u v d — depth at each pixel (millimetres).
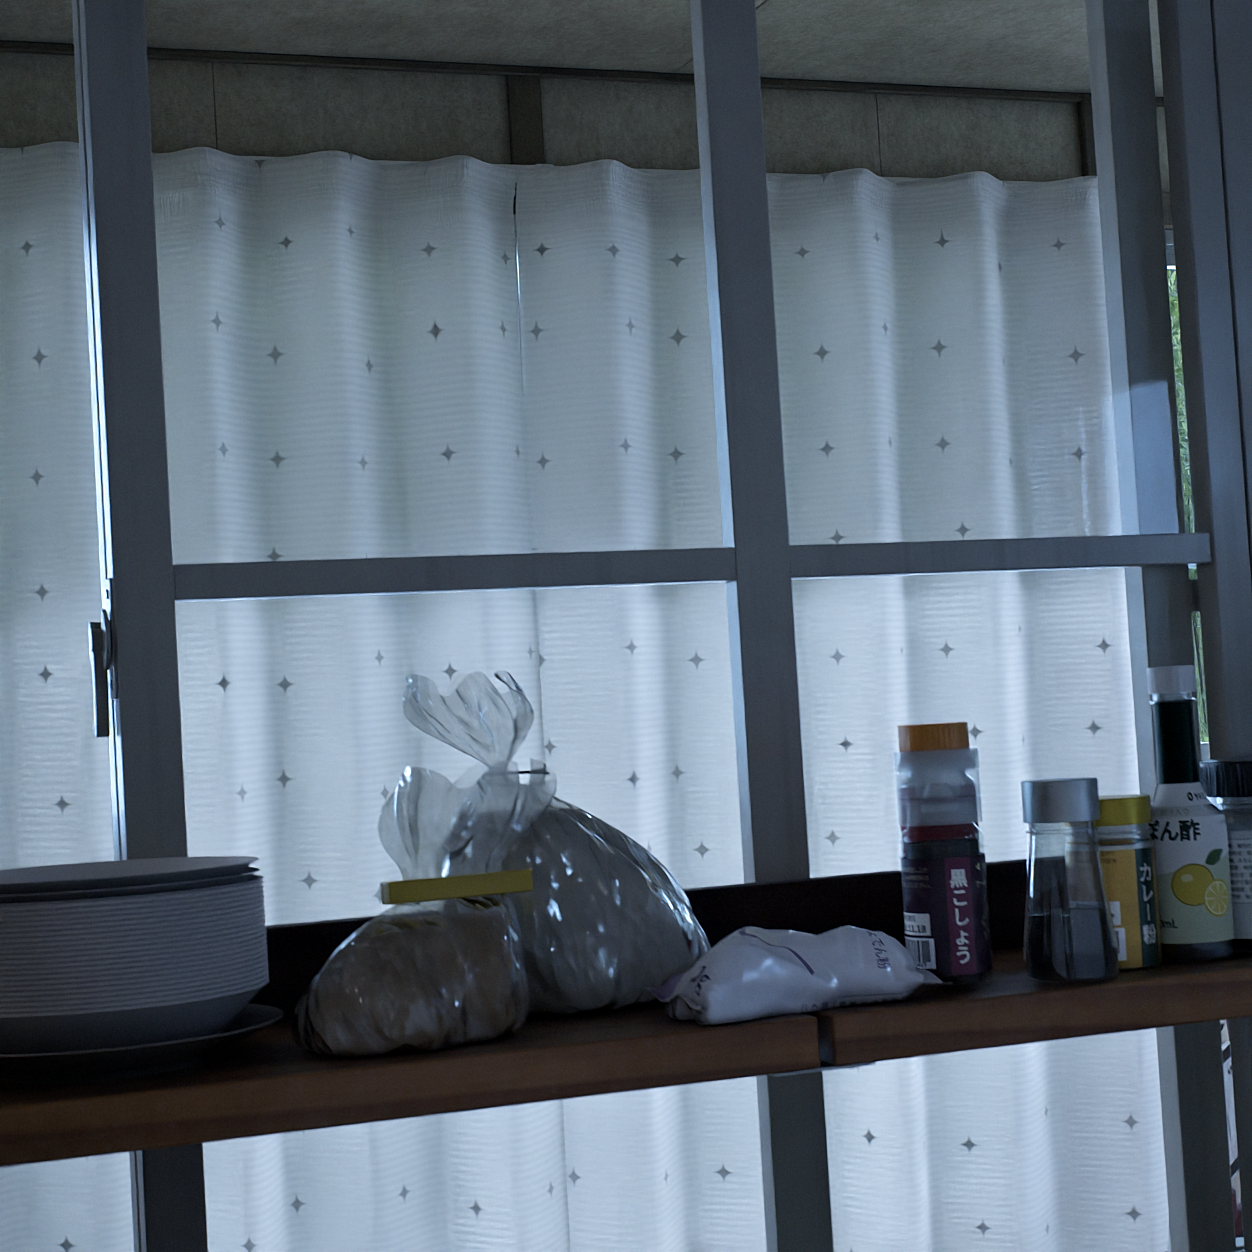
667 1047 1239
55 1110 1125
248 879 1284
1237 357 1711
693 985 1265
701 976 1265
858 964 1301
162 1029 1183
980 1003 1308
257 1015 1281
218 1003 1198
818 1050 1271
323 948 1399
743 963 1271
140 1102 1139
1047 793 1356
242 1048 1281
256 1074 1177
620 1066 1229
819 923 1518
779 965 1283
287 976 1391
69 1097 1136
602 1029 1271
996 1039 1310
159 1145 1141
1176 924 1415
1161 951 1410
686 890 1489
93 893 1162
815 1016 1296
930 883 1346
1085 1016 1332
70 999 1153
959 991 1344
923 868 1348
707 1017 1253
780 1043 1263
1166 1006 1352
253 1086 1159
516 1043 1235
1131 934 1393
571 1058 1220
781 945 1301
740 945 1279
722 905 1494
